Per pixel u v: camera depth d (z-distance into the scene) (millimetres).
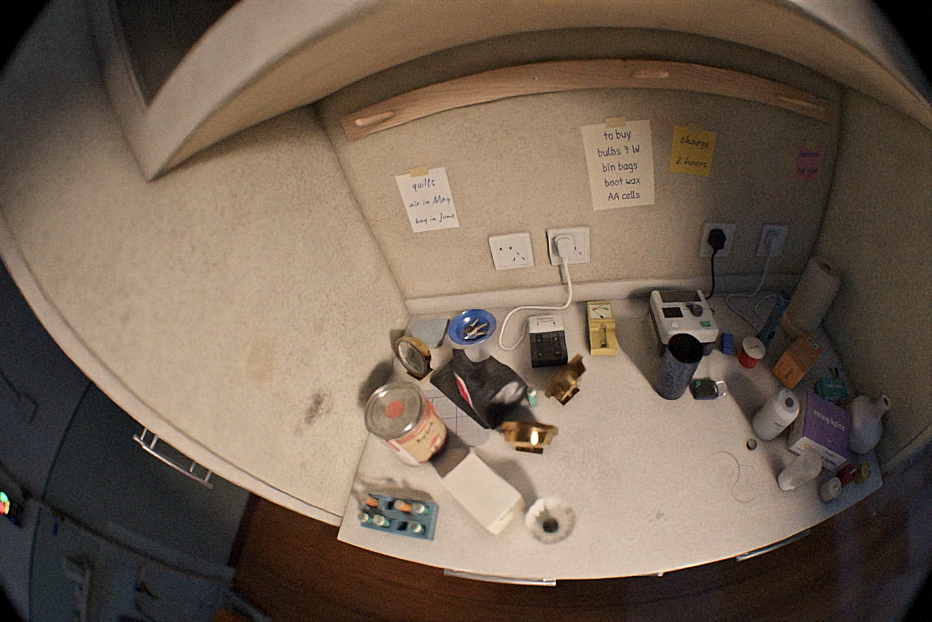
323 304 489
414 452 465
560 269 638
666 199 467
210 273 283
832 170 253
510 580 408
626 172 452
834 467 209
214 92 127
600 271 621
